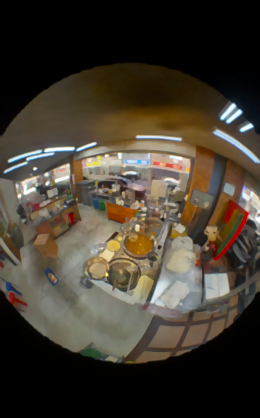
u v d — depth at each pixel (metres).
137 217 2.220
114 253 1.259
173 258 0.756
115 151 2.460
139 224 1.965
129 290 0.761
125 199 2.850
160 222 1.731
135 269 1.012
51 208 2.231
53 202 2.263
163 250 1.432
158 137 1.499
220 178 1.365
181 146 1.526
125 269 1.054
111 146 2.317
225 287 0.265
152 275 0.951
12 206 1.678
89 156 3.042
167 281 0.591
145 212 2.288
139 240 1.488
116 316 0.754
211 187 1.631
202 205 1.824
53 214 1.987
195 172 1.676
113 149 2.348
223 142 0.533
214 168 1.359
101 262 1.057
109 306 0.933
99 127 1.129
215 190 1.592
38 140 0.612
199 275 0.566
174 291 0.454
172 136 1.327
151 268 1.049
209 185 1.607
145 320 0.681
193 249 0.899
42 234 1.519
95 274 0.877
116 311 0.854
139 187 6.166
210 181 1.583
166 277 0.630
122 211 2.774
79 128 0.963
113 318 0.707
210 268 0.562
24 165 1.321
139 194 5.803
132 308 0.932
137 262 1.140
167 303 0.395
